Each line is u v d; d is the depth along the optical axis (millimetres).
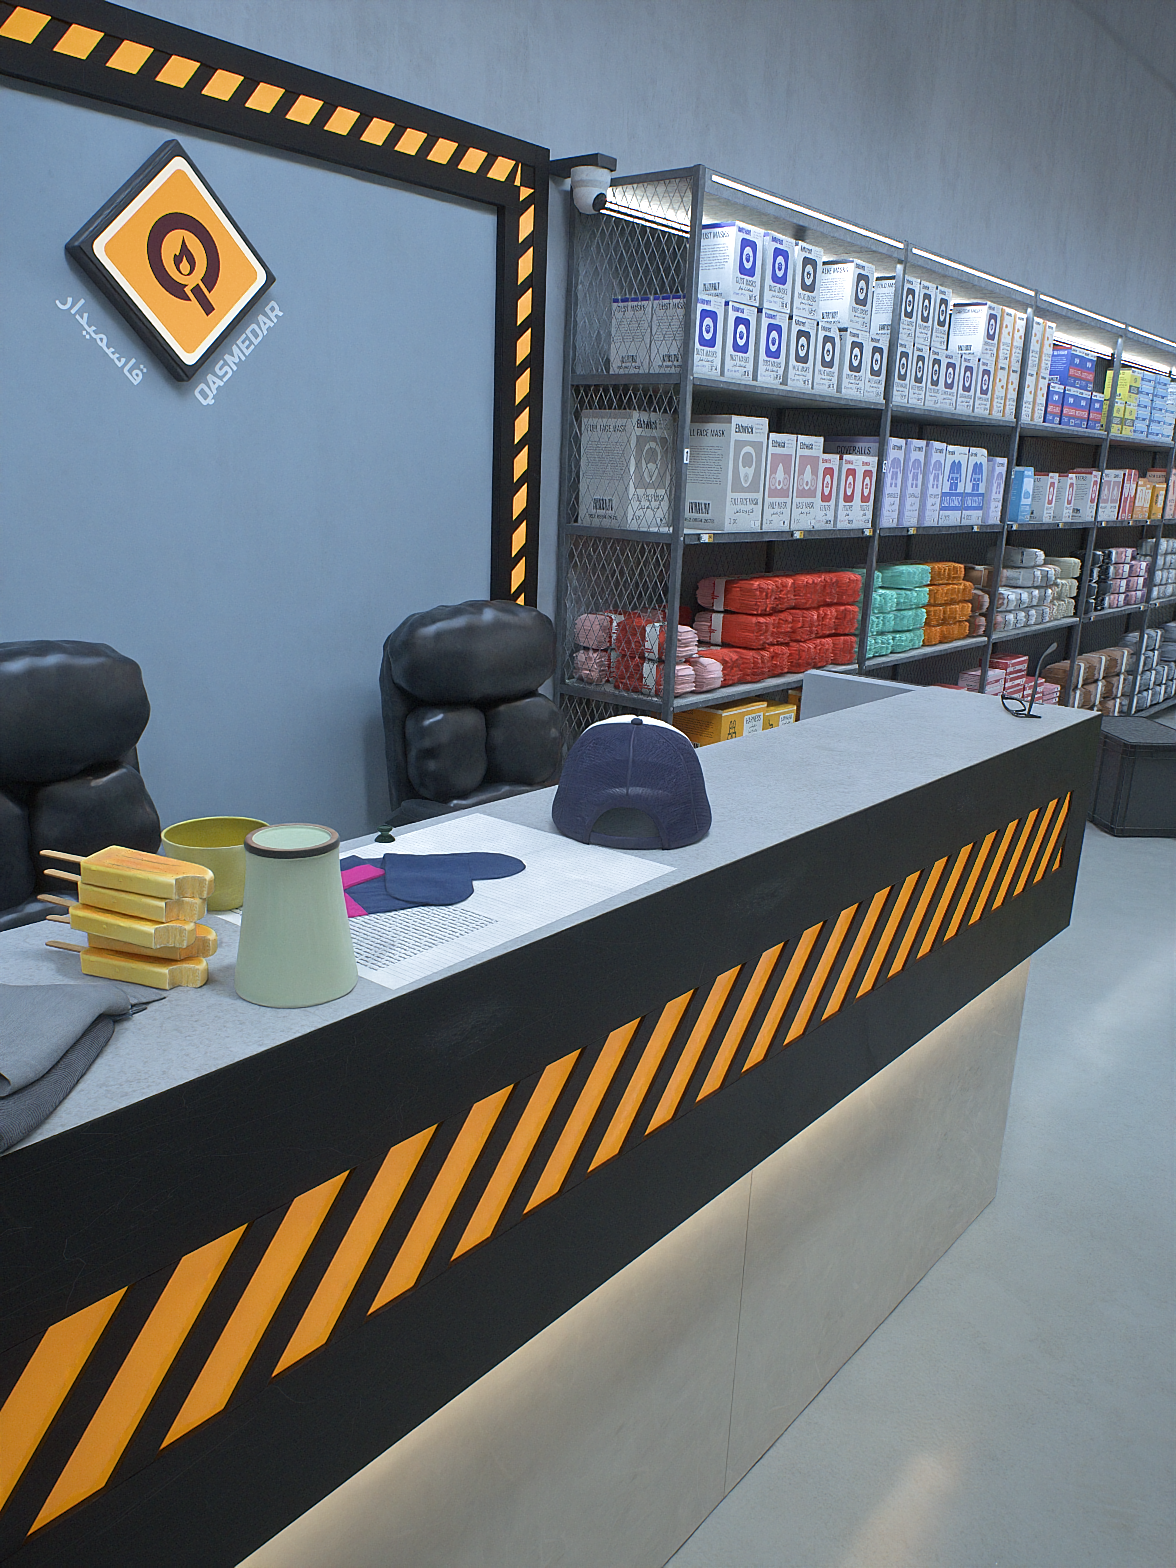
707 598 3917
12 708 2121
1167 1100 3013
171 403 2597
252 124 2576
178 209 2469
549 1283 1219
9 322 2309
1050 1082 3078
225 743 2878
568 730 3895
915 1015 1856
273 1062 879
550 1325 1328
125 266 2408
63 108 2306
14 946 1031
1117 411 5991
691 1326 1593
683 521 3359
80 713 2207
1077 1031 3370
